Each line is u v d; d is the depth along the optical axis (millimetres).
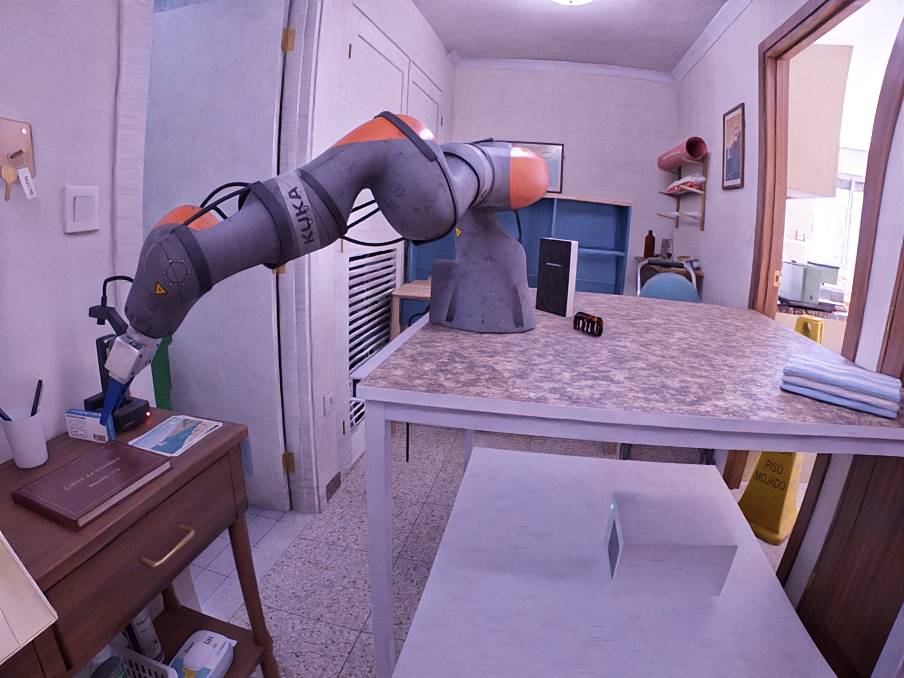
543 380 868
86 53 716
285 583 1581
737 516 1612
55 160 701
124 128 834
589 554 1456
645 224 3795
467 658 1055
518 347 1079
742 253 2234
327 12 1577
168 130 1679
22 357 688
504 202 1108
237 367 1867
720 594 1220
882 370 1055
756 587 1225
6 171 596
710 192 2765
